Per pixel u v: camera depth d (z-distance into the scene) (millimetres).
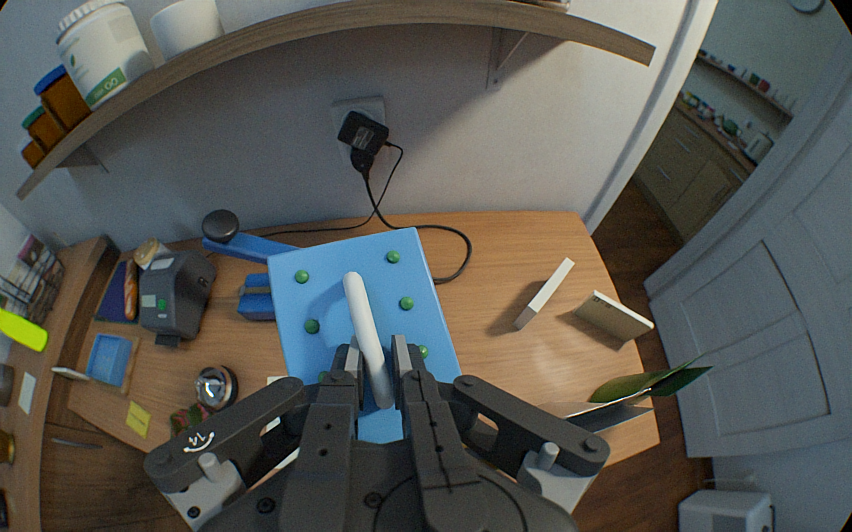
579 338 388
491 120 379
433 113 368
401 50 278
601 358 366
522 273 460
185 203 455
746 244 582
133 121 259
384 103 348
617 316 348
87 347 353
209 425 53
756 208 526
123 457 391
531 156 441
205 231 237
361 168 386
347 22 145
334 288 144
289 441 74
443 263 475
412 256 160
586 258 476
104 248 460
